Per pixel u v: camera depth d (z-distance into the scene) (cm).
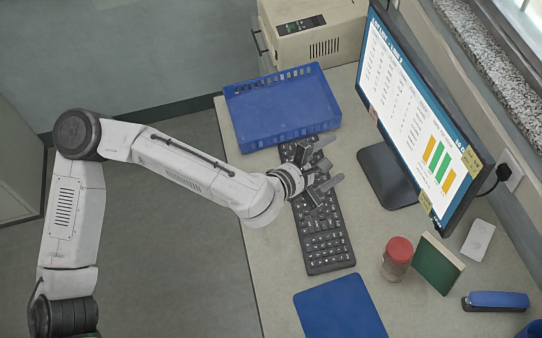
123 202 231.4
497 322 112.3
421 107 106.2
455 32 127.1
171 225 221.2
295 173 90.9
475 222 124.1
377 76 125.0
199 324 193.9
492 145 123.1
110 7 197.8
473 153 91.1
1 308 207.0
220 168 85.9
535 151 109.3
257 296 121.6
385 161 139.4
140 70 227.9
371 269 122.5
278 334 115.8
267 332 116.4
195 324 194.0
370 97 133.2
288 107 156.4
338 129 149.5
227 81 246.6
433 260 109.9
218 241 213.9
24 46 203.4
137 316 198.6
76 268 93.4
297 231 129.5
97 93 233.4
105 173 242.6
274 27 167.6
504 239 123.5
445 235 112.0
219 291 200.7
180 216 223.5
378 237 127.3
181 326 194.2
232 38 224.9
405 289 118.8
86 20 200.2
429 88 100.9
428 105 103.0
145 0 198.8
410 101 110.6
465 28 126.0
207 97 252.8
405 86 111.1
